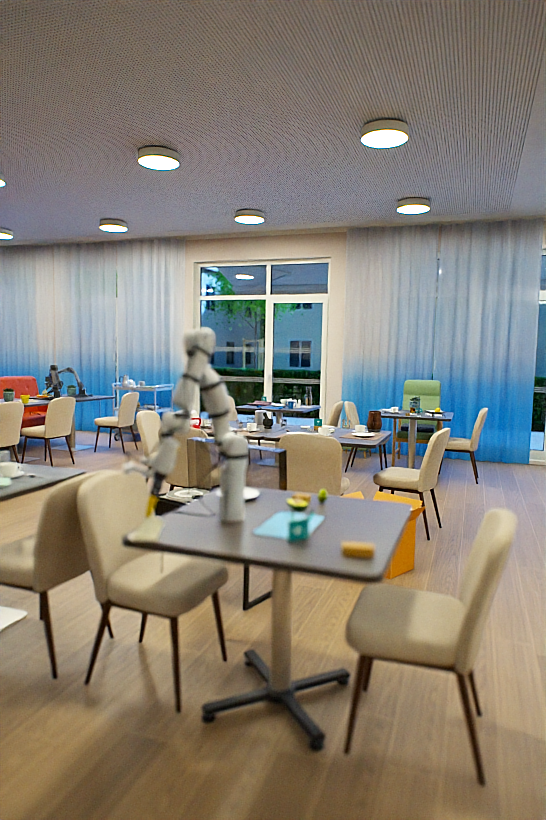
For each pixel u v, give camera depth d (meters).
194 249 9.148
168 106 4.382
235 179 6.147
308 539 1.961
